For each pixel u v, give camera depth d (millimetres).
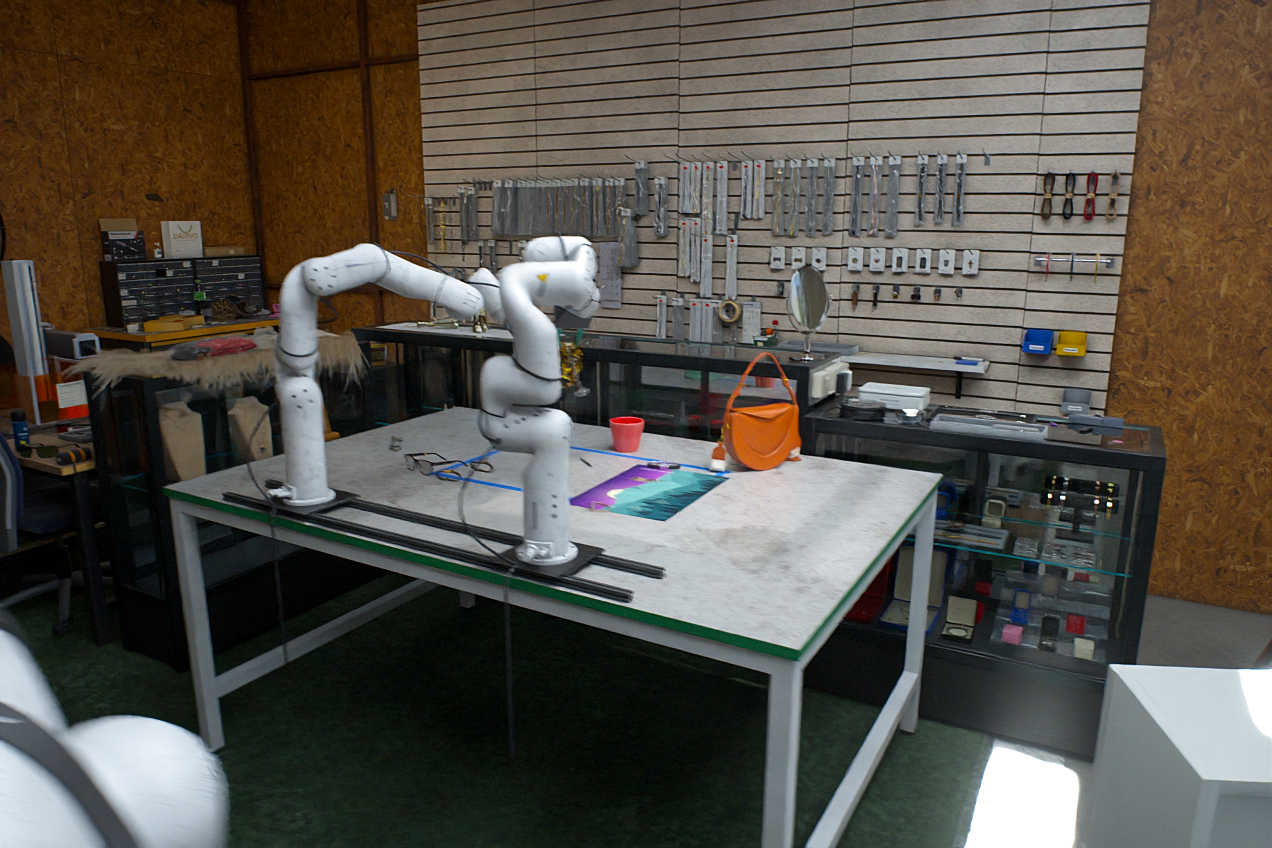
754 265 4216
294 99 5504
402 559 1964
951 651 2659
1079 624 2602
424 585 3282
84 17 4735
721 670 3070
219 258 5485
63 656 3136
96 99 4849
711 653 1598
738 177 4166
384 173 5265
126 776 414
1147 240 3442
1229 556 3518
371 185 5283
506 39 4627
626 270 4556
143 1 5012
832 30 3836
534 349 1675
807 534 2042
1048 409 3708
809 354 2908
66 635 3278
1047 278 3610
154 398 2824
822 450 3046
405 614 3489
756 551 1937
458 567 1866
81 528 3097
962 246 3746
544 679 3017
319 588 3542
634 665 3114
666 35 4197
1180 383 3484
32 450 3104
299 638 2831
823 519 2144
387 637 3299
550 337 1681
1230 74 3202
